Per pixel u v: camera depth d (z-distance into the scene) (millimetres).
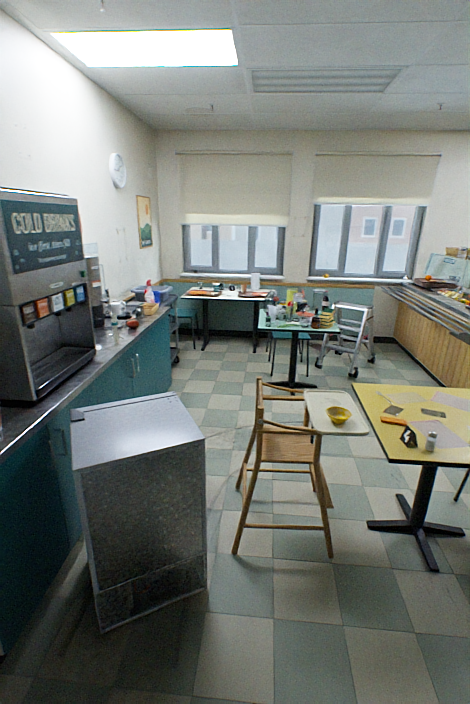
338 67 2639
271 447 1881
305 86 3033
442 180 4511
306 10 1935
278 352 4830
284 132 4476
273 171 4622
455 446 1586
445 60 2493
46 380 1724
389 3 1858
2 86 2005
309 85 3008
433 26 2067
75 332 2050
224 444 2830
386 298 5068
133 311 3133
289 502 2260
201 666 1422
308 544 1969
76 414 1546
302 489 2372
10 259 1355
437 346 3844
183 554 1566
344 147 4477
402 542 1993
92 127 3016
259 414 1673
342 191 4630
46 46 2369
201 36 2236
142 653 1461
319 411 1849
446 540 2011
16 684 1356
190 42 2315
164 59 2570
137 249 4179
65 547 1718
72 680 1371
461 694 1353
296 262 5002
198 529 1557
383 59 2497
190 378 3989
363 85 2985
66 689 1345
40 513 1507
